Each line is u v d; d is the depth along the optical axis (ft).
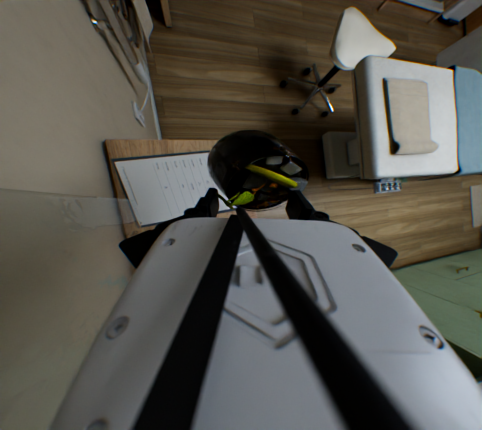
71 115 0.967
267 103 4.140
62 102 0.914
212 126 3.828
